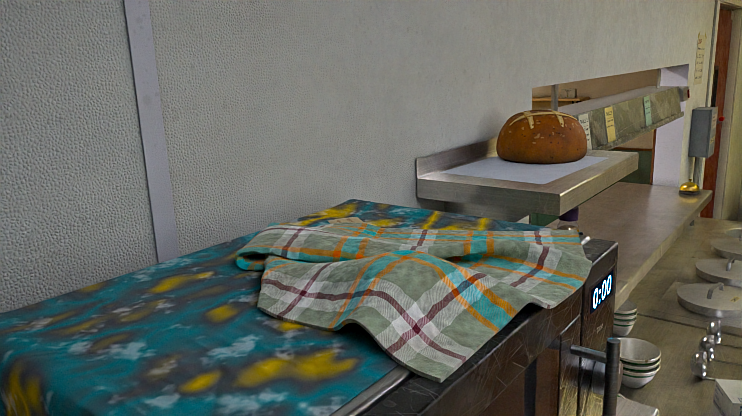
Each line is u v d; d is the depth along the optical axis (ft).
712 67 10.525
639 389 5.480
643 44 7.064
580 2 5.314
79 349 1.468
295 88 2.692
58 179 1.916
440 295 1.498
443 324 1.449
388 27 3.175
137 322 1.612
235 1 2.378
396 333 1.388
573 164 3.766
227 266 2.028
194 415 1.170
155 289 1.845
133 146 2.107
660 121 7.426
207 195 2.381
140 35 2.068
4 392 1.439
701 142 9.802
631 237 7.188
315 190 2.876
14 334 1.546
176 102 2.221
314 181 2.863
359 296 1.513
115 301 1.763
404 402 1.204
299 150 2.758
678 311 7.052
